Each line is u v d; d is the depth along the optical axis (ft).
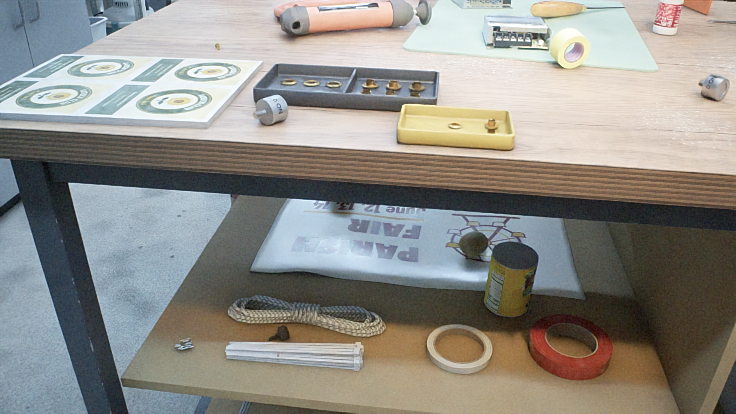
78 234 2.491
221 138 1.941
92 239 6.770
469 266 3.778
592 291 3.581
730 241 2.436
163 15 3.472
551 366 2.976
